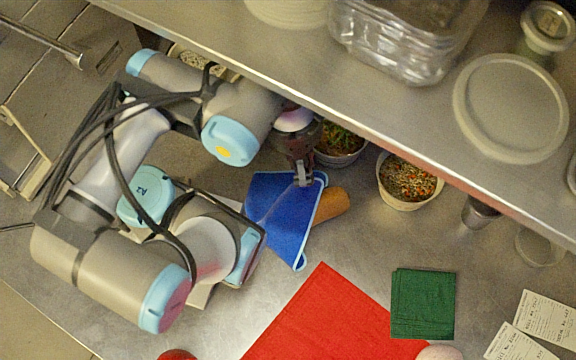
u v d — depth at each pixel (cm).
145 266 56.9
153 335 94.4
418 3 52.3
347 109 56.0
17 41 79.0
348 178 104.3
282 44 59.0
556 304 94.1
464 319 94.2
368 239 100.0
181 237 69.0
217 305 96.2
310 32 59.6
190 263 64.0
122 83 64.0
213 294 97.0
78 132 60.8
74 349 177.4
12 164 102.3
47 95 92.4
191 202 81.3
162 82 64.3
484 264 97.7
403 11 51.9
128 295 55.9
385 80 57.1
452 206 101.8
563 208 51.6
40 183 102.8
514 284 96.1
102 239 58.2
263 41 59.3
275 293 96.8
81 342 94.0
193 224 75.7
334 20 52.4
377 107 56.0
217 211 81.2
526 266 97.2
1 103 82.6
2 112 96.3
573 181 50.5
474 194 53.8
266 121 63.7
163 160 106.6
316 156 102.6
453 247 99.0
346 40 53.3
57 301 96.8
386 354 92.4
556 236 51.1
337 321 94.7
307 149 78.1
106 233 59.1
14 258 99.9
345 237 100.2
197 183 104.7
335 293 96.5
